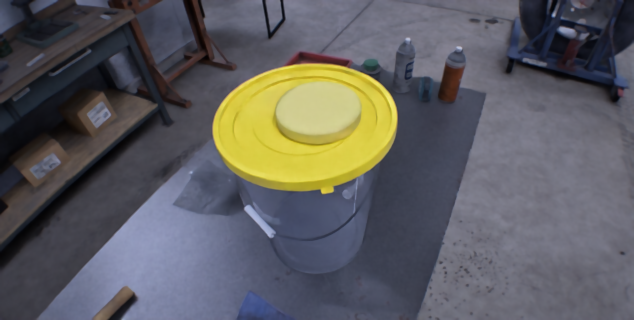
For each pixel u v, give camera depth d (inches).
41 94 65.34
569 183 76.33
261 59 124.53
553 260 63.75
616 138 85.32
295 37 134.74
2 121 59.55
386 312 27.89
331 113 21.55
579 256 63.65
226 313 28.69
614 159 80.25
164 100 110.15
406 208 34.90
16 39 74.50
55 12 81.62
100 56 74.87
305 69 27.01
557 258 63.94
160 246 33.70
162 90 107.51
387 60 118.17
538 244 66.49
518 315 57.36
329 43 129.39
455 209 74.05
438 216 33.97
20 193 74.39
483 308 58.94
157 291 30.38
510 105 97.32
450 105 45.92
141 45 95.11
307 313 28.30
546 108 95.52
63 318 28.72
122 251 33.51
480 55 117.27
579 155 82.10
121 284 30.99
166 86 116.78
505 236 68.49
